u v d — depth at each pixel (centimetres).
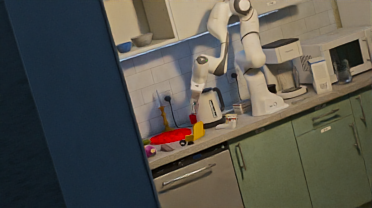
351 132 527.1
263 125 491.9
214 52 545.4
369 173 535.1
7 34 106.7
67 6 135.9
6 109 107.7
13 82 107.6
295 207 509.7
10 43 107.0
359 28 554.3
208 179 480.3
